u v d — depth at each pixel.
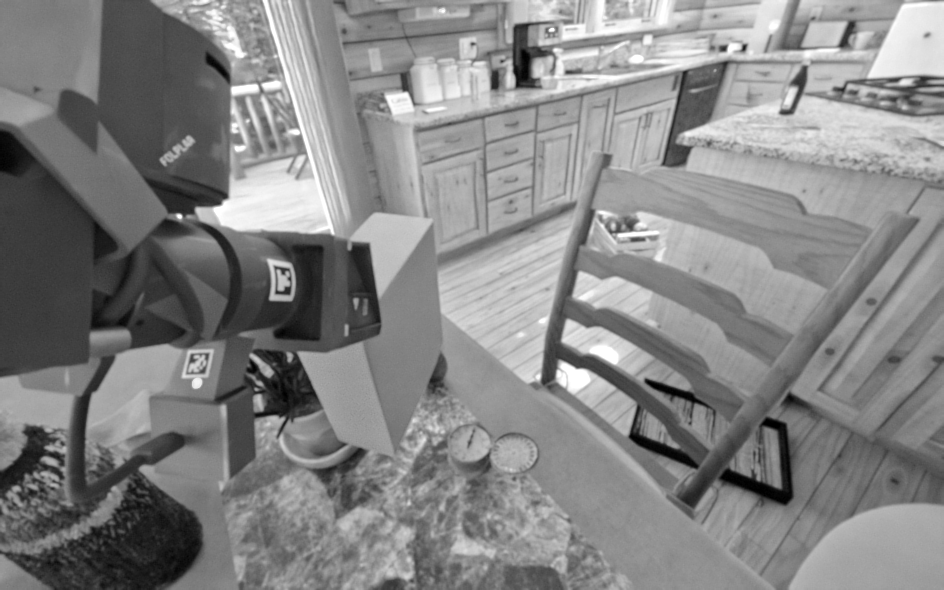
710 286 0.631
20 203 0.091
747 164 1.205
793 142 1.123
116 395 0.698
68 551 0.370
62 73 0.117
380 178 2.485
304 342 0.225
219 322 0.175
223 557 0.459
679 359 0.693
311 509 0.497
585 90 2.425
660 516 0.452
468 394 0.634
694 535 0.432
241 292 0.173
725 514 1.141
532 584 0.412
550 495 0.488
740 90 3.307
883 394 1.136
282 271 0.209
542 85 2.449
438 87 2.292
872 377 1.147
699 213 0.631
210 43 0.147
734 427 0.610
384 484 0.517
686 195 0.643
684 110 3.224
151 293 0.132
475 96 2.153
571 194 2.885
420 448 0.558
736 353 1.474
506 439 0.521
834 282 0.488
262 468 0.551
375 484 0.518
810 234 0.515
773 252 0.553
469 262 2.501
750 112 1.475
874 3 2.902
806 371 1.280
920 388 1.079
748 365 1.454
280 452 0.571
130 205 0.114
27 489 0.349
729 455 0.626
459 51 2.485
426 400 0.630
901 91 1.384
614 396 1.527
